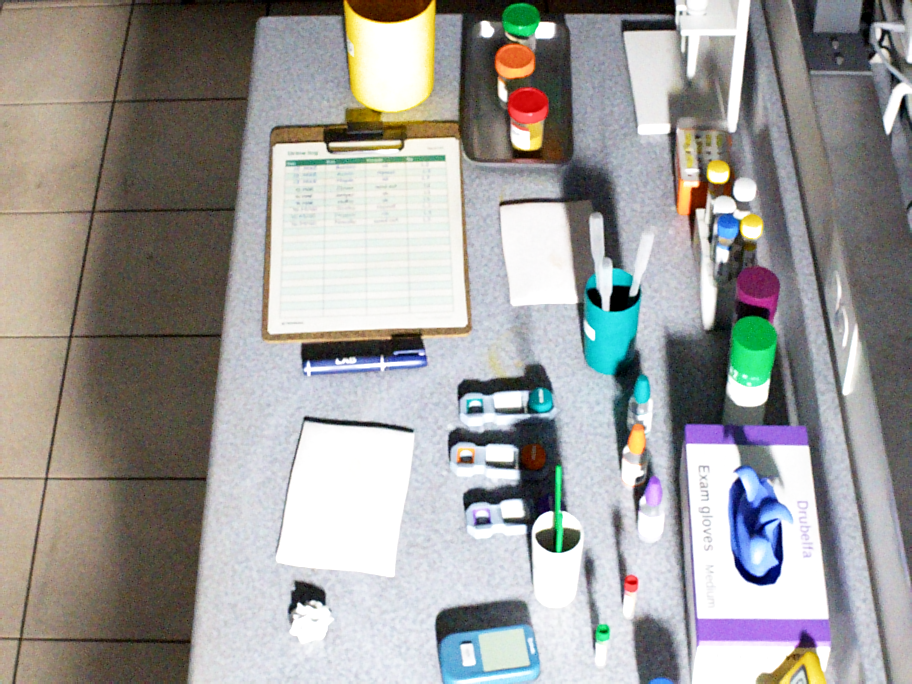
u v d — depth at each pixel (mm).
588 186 2123
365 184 2119
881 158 1813
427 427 1884
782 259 1965
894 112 2061
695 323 1979
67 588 2891
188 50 3790
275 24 2327
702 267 1976
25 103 3688
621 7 3879
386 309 1989
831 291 1798
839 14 1921
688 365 1939
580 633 1716
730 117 2171
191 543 2952
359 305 1993
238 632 1718
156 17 3867
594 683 1679
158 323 3276
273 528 1799
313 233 2067
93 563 2925
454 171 2135
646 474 1842
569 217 2082
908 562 1484
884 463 1567
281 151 2158
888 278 1701
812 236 1916
